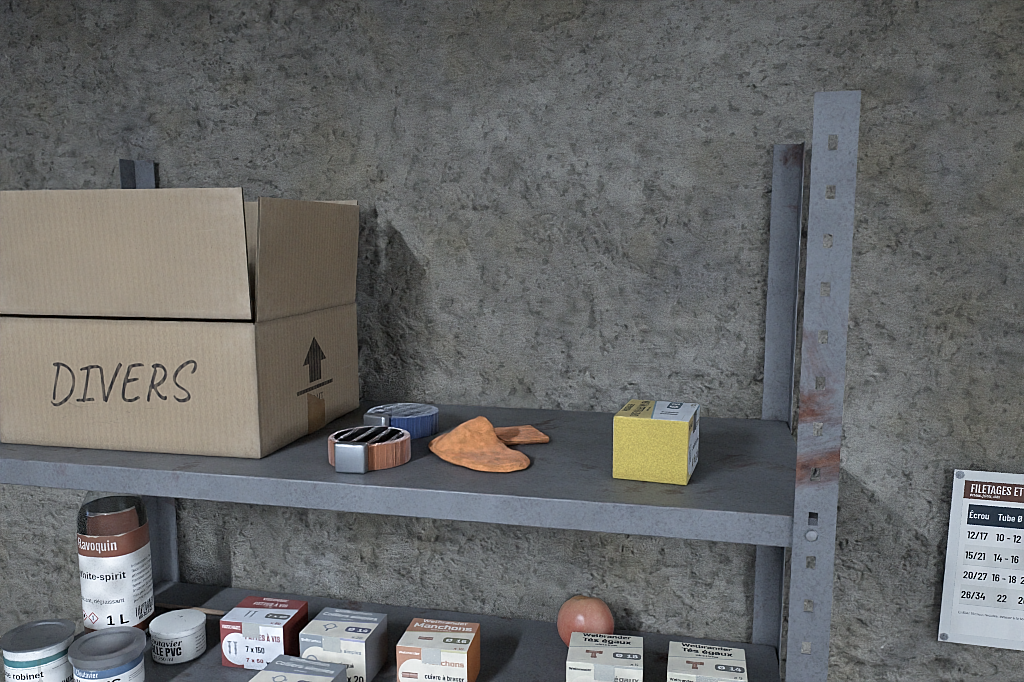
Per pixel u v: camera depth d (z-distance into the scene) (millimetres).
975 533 1051
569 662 958
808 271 678
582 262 1128
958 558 1060
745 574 1144
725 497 763
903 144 1016
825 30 1021
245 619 1065
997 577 1053
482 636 1151
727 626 1151
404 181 1175
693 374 1118
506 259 1152
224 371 887
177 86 1230
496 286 1162
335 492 812
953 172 1007
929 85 999
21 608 1435
